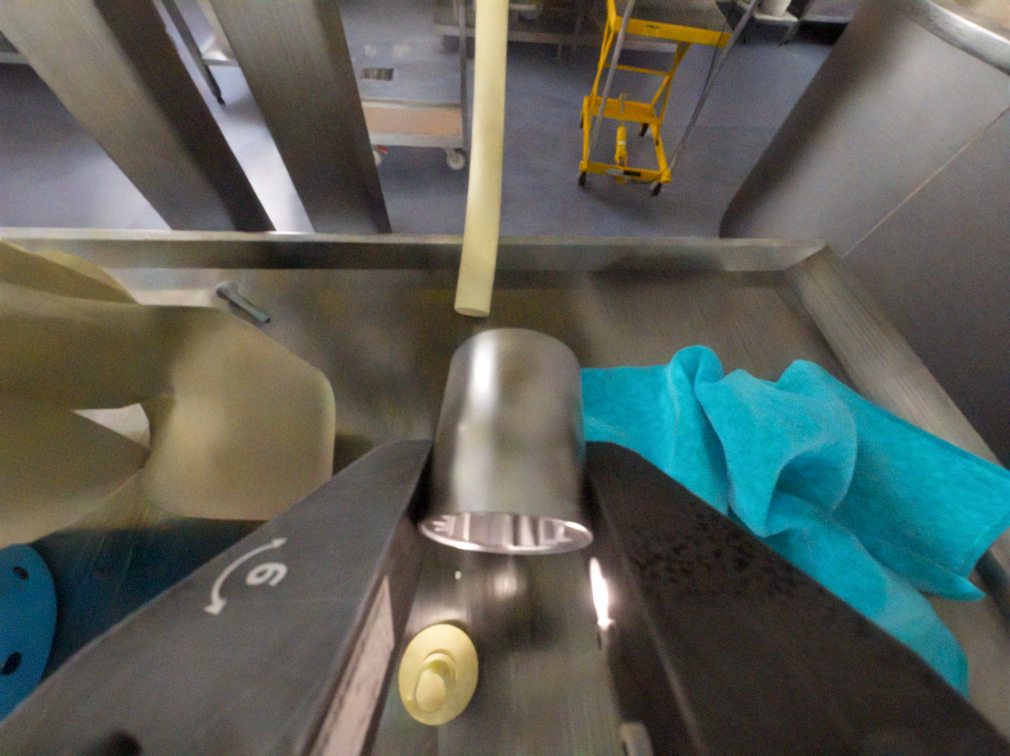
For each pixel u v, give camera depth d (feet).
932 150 2.496
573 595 0.603
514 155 6.430
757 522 0.592
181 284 0.859
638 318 0.927
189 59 7.242
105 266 0.859
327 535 0.210
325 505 0.237
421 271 0.946
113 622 0.536
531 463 0.235
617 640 0.200
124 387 0.377
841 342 0.921
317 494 0.248
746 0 10.658
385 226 1.159
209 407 0.548
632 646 0.180
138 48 0.719
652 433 0.719
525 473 0.230
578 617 0.588
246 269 0.899
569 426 0.270
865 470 0.754
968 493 0.707
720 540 0.211
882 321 0.878
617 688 0.203
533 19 8.591
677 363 0.707
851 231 3.028
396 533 0.216
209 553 0.590
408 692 0.487
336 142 0.847
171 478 0.505
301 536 0.210
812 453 0.656
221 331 0.500
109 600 0.549
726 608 0.169
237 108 6.455
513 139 6.713
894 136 2.711
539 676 0.546
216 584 0.177
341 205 0.982
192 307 0.445
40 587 0.523
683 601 0.172
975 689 0.586
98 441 0.322
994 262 2.223
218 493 0.527
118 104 0.751
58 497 0.293
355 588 0.176
